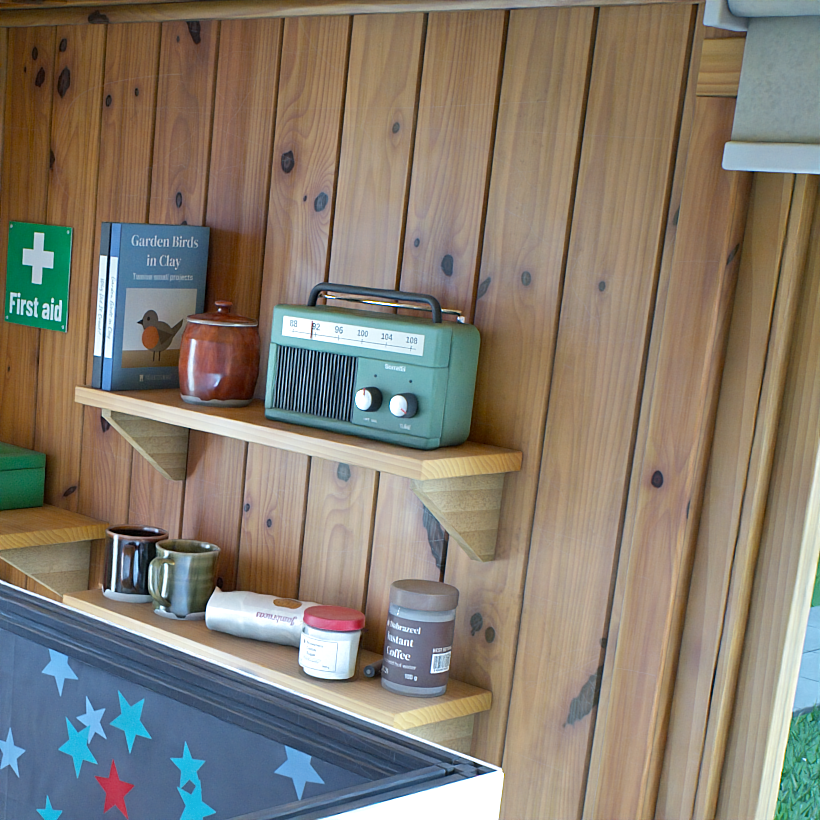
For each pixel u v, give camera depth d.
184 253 2.177
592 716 1.842
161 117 2.258
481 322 1.895
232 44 2.142
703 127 1.651
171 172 2.255
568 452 1.826
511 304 1.862
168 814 1.413
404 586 1.901
